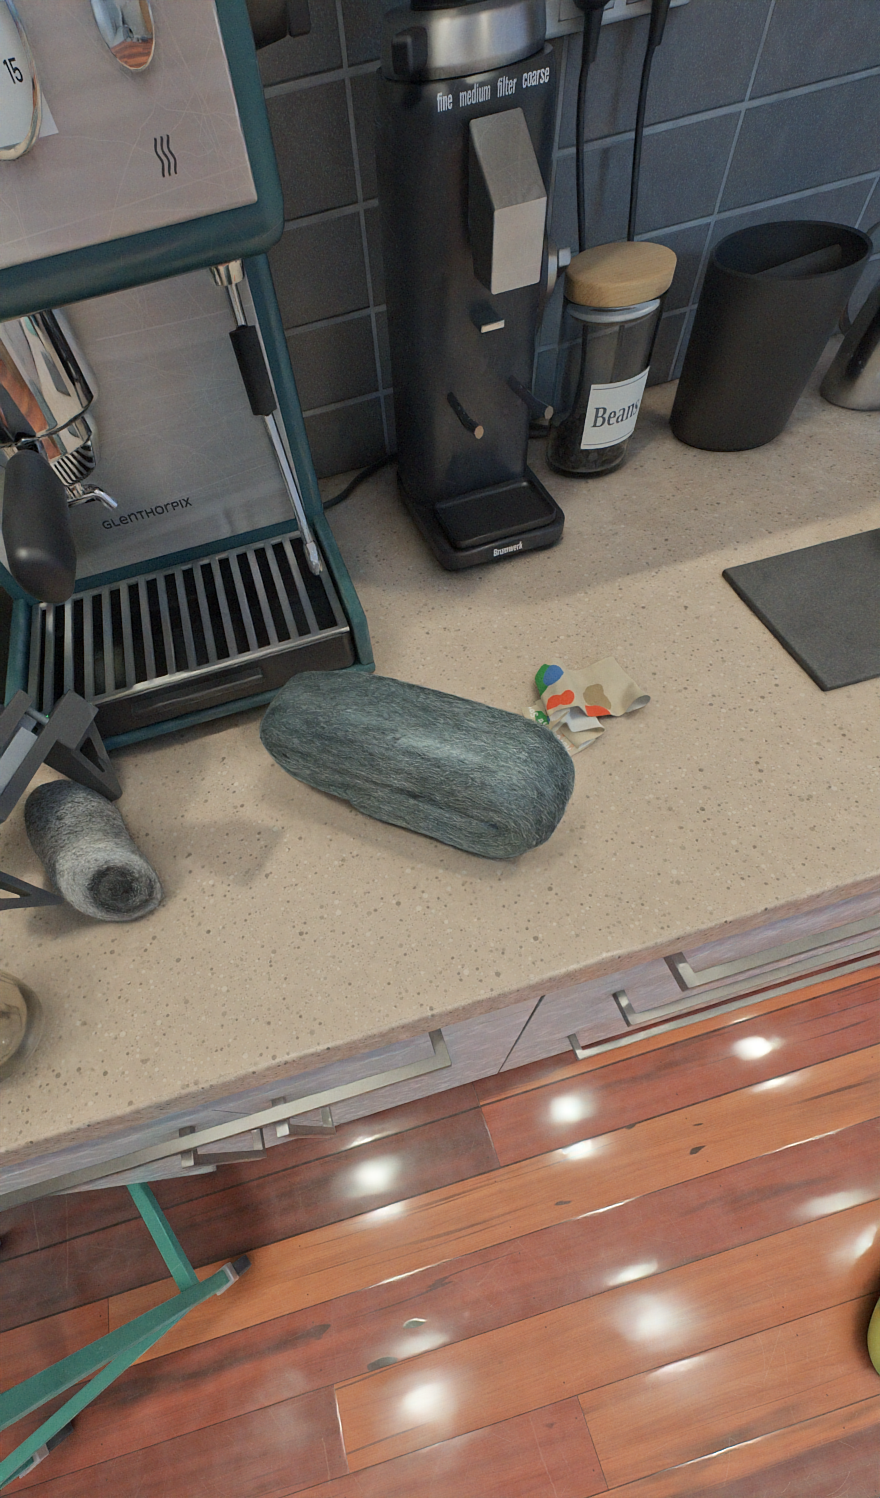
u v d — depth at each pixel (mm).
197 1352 970
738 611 384
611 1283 951
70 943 321
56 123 167
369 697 262
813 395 495
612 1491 837
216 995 297
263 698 371
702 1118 1050
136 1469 908
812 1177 989
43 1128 275
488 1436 880
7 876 271
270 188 191
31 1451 772
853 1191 973
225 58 165
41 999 307
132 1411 942
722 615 384
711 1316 917
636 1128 1054
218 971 303
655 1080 1088
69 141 170
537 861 313
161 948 313
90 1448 926
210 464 348
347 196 374
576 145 371
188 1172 951
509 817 257
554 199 403
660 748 339
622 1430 866
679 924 287
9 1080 288
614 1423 871
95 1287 1031
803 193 439
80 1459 921
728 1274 939
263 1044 282
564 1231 992
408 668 394
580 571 421
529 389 401
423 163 291
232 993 296
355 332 436
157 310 284
